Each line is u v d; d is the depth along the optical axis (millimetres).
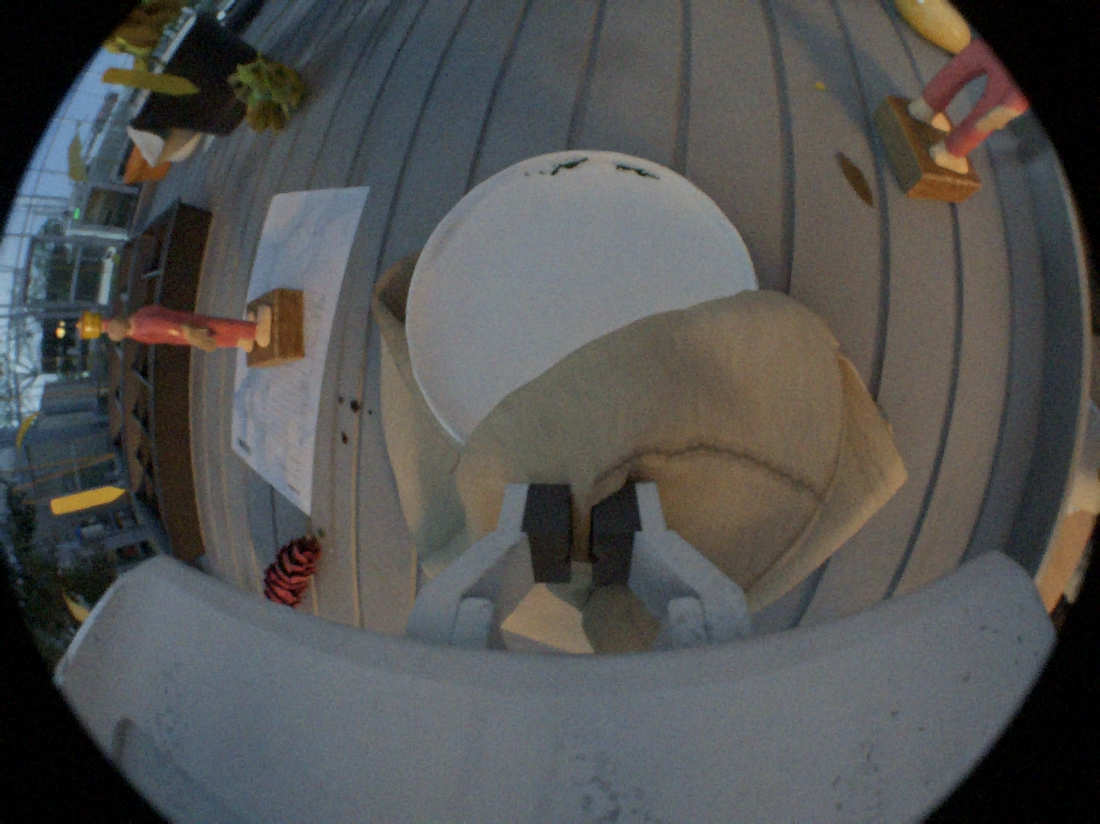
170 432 372
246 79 261
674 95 182
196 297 385
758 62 159
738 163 175
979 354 127
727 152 177
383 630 286
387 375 227
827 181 158
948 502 140
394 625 280
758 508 104
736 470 97
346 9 280
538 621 193
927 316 143
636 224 134
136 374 429
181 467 394
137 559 2644
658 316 109
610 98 195
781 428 107
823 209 161
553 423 98
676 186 132
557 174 142
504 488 127
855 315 161
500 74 220
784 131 165
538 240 140
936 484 144
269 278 308
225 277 347
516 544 72
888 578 156
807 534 107
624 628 86
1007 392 119
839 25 127
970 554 129
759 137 168
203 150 414
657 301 130
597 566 79
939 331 140
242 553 372
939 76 62
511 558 71
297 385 296
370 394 266
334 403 280
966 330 131
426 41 238
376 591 283
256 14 419
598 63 194
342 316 272
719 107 174
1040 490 88
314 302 283
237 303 335
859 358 162
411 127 244
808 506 102
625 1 180
